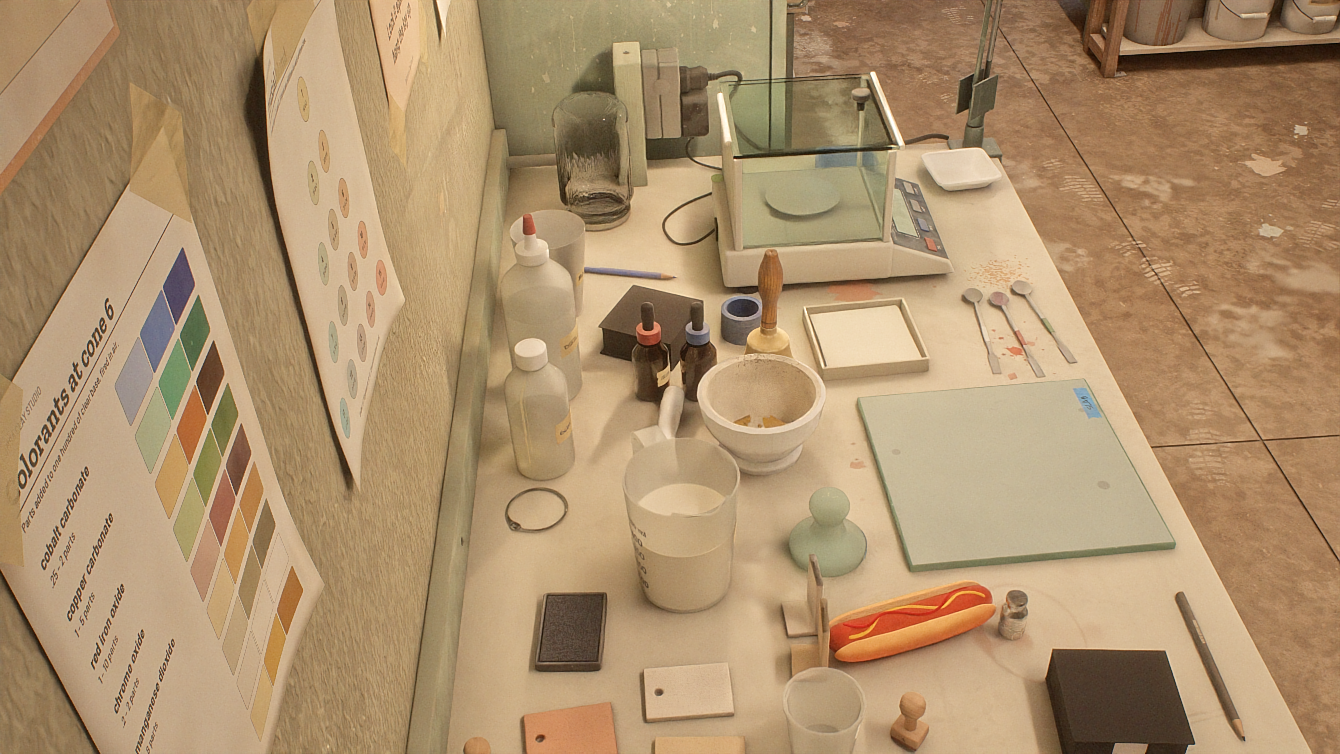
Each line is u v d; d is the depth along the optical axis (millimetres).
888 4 4422
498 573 1129
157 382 498
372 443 869
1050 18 4270
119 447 459
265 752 598
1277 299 2941
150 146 502
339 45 829
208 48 583
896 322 1387
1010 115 3724
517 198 1657
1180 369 2750
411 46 1107
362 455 837
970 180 1603
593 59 1663
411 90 1101
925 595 1051
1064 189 3375
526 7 1615
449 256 1257
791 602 1081
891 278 1475
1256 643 2154
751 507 1183
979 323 1398
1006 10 4339
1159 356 2789
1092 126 3649
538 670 1038
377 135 947
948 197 1615
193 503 527
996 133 3639
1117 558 1114
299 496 686
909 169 1676
